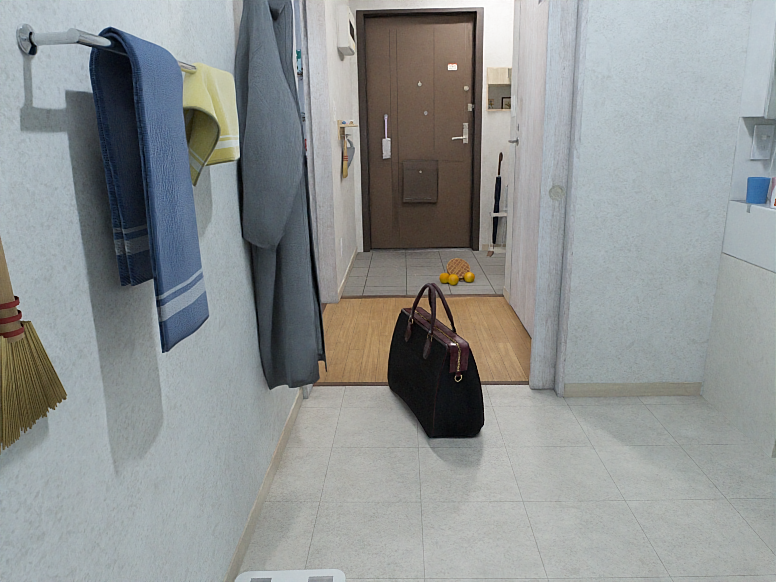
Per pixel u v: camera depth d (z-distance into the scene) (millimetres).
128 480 873
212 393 1266
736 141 2017
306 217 1583
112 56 750
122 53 730
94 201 787
